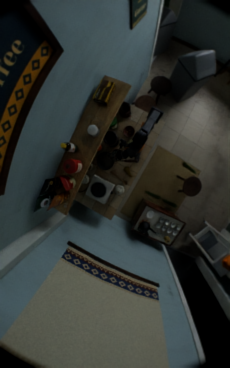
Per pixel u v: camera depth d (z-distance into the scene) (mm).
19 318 328
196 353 337
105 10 285
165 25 947
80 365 230
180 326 584
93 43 401
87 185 1278
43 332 326
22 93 295
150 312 670
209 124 1642
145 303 740
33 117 400
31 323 339
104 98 639
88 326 456
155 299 801
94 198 1216
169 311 717
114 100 676
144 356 339
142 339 453
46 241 899
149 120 655
